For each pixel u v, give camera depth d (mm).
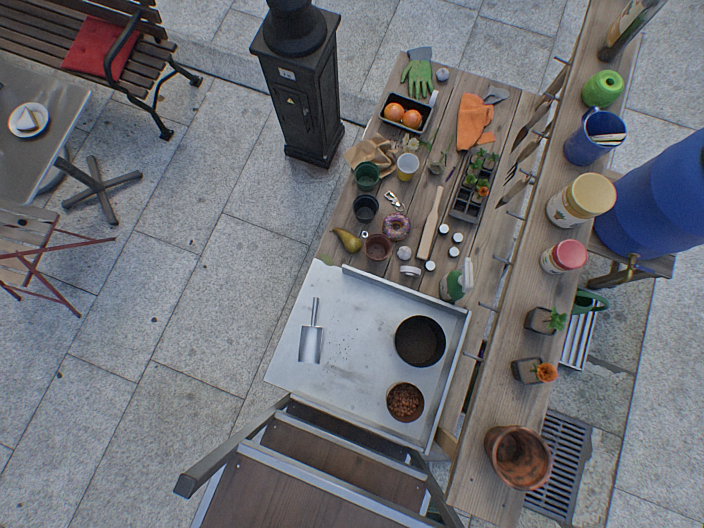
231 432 2043
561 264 744
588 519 1932
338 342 1307
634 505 1942
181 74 2388
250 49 1555
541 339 780
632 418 2038
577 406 2056
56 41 2109
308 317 1328
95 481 1992
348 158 1445
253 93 2532
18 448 2034
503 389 758
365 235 1398
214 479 757
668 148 1391
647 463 1986
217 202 2352
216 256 2271
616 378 2090
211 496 750
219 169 2404
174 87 2549
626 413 2048
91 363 2135
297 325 1322
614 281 1980
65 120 1670
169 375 2114
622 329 2149
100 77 2046
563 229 835
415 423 1244
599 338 2139
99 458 2019
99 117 2501
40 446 2035
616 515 1932
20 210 1872
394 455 1460
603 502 1948
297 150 2306
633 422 2034
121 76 2049
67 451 2028
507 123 1500
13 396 2096
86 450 2029
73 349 2153
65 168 2024
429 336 1283
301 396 1186
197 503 1964
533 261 819
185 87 2548
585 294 1842
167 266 2260
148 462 2011
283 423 1138
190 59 2549
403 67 1565
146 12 1920
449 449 1052
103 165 2419
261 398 2082
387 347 1302
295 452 1119
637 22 819
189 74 2434
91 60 2022
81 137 2467
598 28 957
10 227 1854
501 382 761
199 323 2179
